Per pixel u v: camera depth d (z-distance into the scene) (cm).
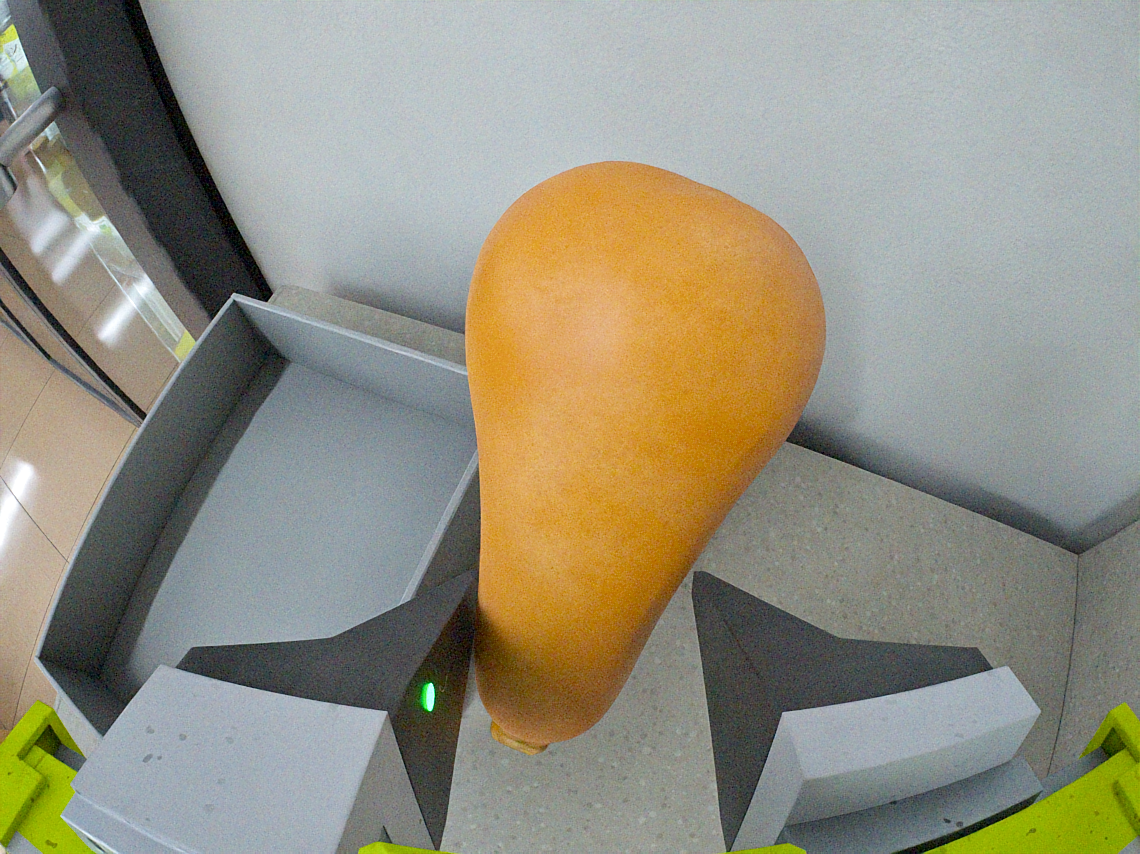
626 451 8.2
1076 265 11.2
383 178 20.9
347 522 20.4
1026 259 12.2
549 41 13.5
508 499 9.3
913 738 5.1
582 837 15.4
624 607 9.4
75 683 14.2
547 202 8.5
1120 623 13.7
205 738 5.2
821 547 20.0
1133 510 16.2
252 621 18.5
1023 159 9.9
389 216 22.8
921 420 20.3
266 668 6.9
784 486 21.3
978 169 11.0
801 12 10.0
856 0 9.0
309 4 13.9
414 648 8.1
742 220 7.9
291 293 26.6
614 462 8.3
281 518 20.5
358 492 21.0
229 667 6.8
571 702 9.9
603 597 9.2
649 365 7.7
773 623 8.8
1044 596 18.1
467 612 10.9
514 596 9.6
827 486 21.2
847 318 18.0
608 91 14.4
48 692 83.1
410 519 20.5
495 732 11.2
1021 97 8.6
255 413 22.8
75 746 5.8
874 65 10.3
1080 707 14.1
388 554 19.9
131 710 5.2
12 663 84.6
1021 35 7.2
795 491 21.2
